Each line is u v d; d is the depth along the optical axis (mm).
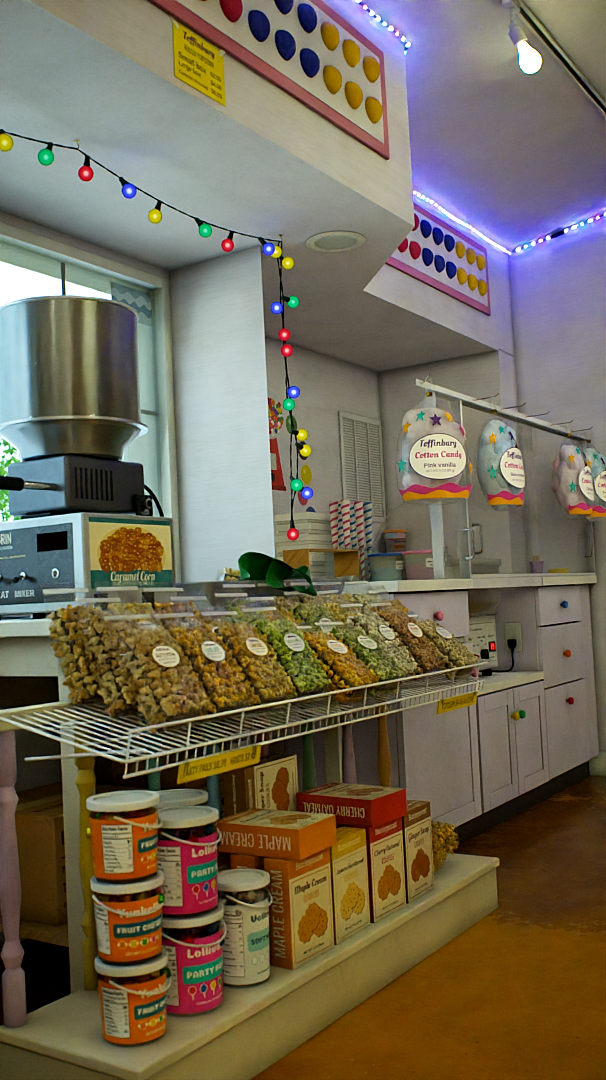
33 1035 1777
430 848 2569
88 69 2135
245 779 2299
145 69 2148
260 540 3231
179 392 3429
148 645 1905
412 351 4789
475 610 3855
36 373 2280
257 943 1971
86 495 2321
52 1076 1735
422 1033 2039
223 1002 1891
